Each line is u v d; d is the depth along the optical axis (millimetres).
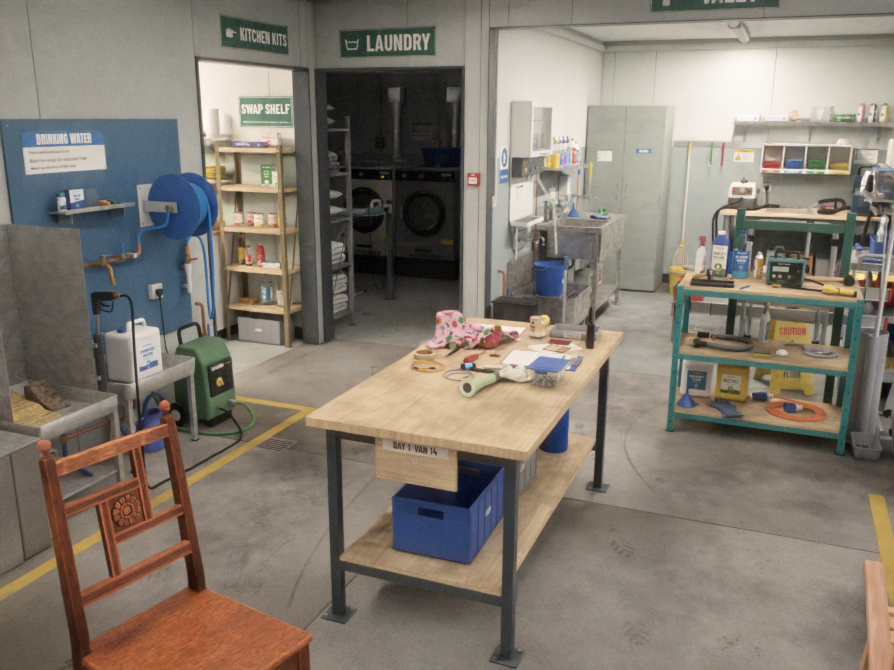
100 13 4313
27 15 3910
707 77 8672
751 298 4554
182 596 2391
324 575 3346
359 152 10395
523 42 6428
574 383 3213
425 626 3015
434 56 5895
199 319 5310
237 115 6625
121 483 2211
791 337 5554
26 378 4101
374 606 3137
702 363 5037
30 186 4004
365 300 8342
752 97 8556
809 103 8372
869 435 4695
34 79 3982
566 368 3391
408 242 9450
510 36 6130
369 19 6013
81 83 4245
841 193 8456
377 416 2848
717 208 8944
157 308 4915
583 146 8627
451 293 8695
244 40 5440
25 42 3915
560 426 3890
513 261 6660
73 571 2092
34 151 4002
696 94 8752
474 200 6039
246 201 6787
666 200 9013
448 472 2724
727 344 4910
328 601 3167
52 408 3853
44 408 3876
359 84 10176
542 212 7426
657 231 8633
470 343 3672
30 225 4027
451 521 2911
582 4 5433
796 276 4656
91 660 2109
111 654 2132
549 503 3411
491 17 5677
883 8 4810
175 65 4870
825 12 4925
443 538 2940
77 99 4232
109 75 4412
